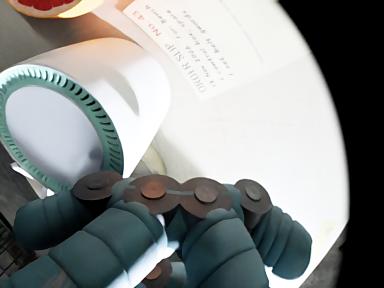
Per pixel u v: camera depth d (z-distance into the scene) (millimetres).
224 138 114
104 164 108
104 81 81
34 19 159
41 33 173
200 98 111
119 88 84
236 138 101
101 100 77
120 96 83
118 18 107
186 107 132
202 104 114
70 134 107
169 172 200
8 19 175
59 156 127
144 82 98
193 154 158
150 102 101
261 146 76
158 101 110
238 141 101
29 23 168
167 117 157
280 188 67
